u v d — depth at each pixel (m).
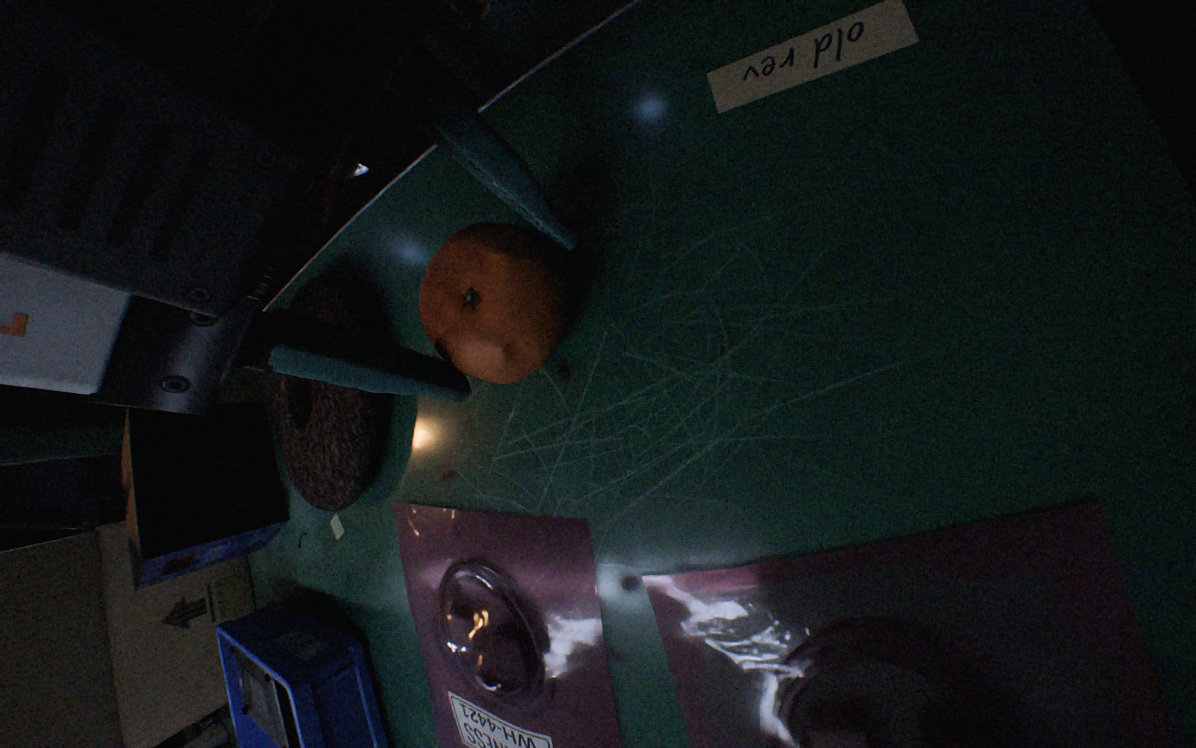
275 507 0.303
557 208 0.163
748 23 0.123
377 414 0.206
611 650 0.146
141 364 0.054
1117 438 0.075
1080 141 0.078
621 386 0.147
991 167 0.089
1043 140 0.083
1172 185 0.069
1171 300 0.070
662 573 0.137
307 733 0.188
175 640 0.305
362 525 0.240
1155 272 0.071
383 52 0.053
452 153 0.092
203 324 0.058
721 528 0.127
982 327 0.091
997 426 0.088
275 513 0.300
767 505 0.120
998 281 0.089
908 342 0.101
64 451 0.562
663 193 0.140
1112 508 0.074
